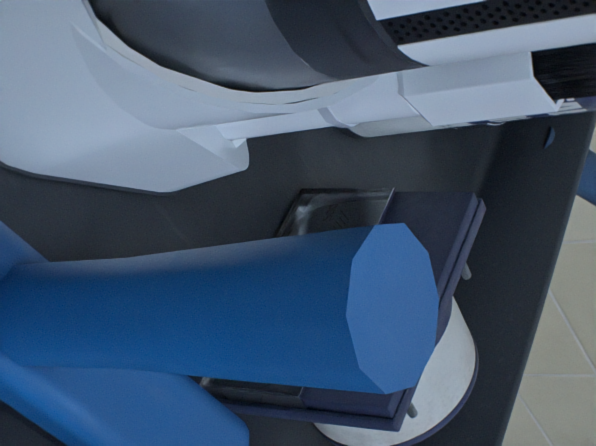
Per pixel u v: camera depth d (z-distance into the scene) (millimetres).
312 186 475
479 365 509
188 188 415
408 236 246
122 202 388
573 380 1253
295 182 466
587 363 1218
